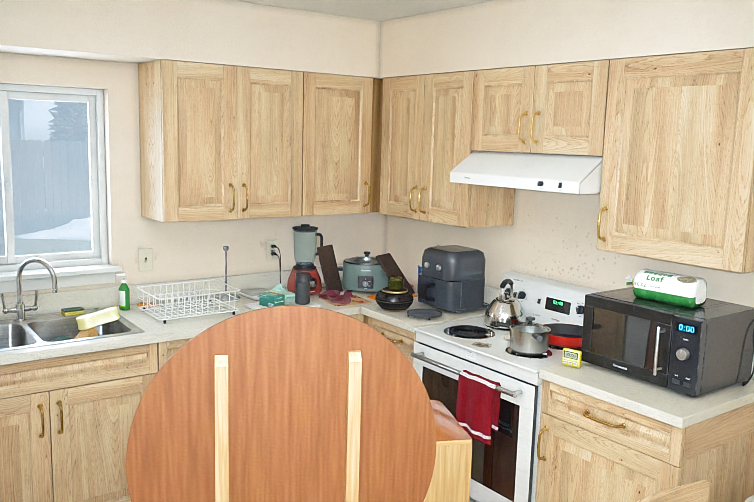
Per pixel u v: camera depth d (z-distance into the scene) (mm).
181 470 2544
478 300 3836
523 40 3257
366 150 4144
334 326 2578
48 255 3622
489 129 3466
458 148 3650
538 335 2916
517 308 3512
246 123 3689
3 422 2946
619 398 2611
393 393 2662
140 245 3792
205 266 4021
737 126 2512
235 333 2510
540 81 3193
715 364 2632
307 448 2626
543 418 2938
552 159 3153
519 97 3306
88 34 3194
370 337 2611
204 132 3566
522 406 2976
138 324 3403
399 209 4056
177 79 3453
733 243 2551
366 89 4088
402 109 3977
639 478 2601
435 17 3715
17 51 3237
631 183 2863
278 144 3813
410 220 4513
